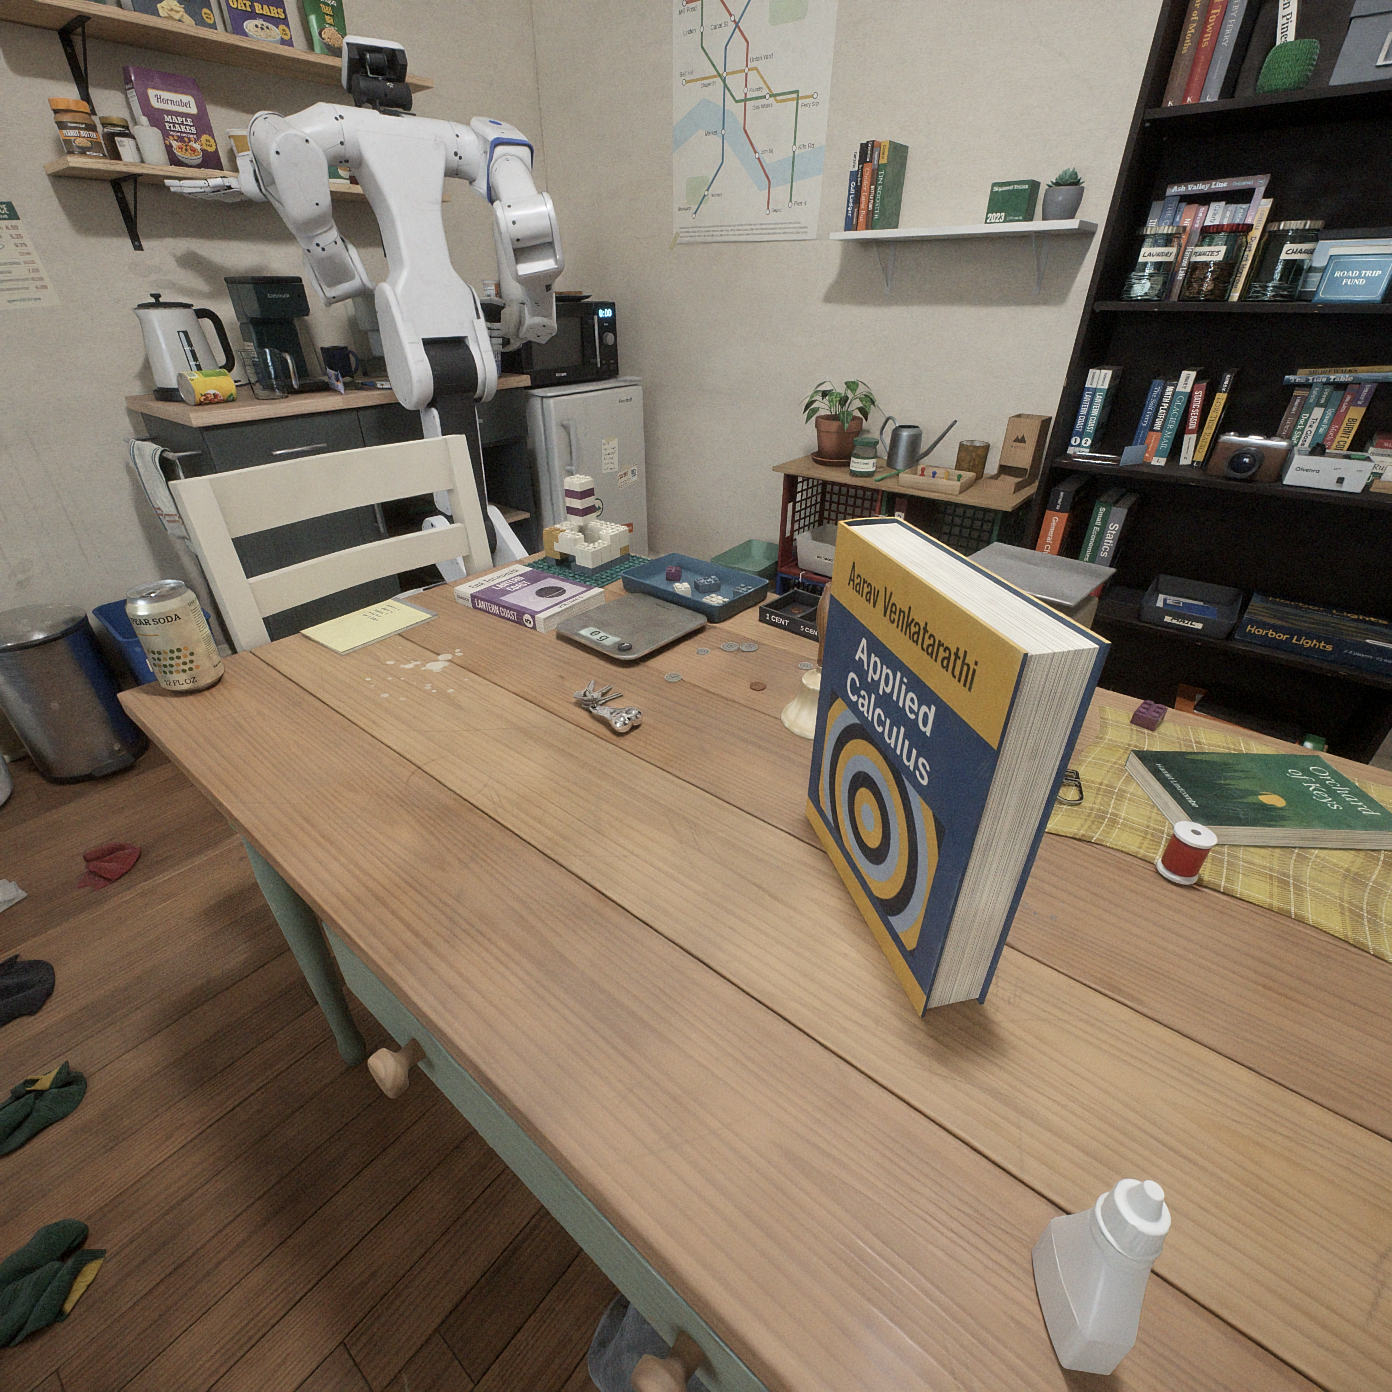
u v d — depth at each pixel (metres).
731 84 2.072
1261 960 0.481
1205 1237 0.342
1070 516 1.741
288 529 1.871
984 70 1.687
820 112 1.952
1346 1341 0.308
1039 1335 0.310
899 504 1.942
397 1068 0.477
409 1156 1.051
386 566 1.052
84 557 1.942
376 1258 0.941
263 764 0.684
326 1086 1.144
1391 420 1.457
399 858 0.571
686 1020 0.444
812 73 1.925
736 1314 0.317
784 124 2.023
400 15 2.106
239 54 1.756
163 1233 0.967
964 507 2.072
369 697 0.796
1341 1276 0.328
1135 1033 0.435
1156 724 0.720
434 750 0.704
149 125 1.651
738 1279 0.328
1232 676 1.824
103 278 1.789
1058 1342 0.301
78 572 1.943
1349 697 1.686
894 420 2.057
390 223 1.498
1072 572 0.705
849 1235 0.343
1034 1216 0.350
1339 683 1.687
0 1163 1.045
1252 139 1.423
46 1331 0.876
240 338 2.058
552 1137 0.383
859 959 0.484
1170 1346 0.307
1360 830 0.562
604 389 2.500
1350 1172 0.367
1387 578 1.558
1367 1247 0.338
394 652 0.894
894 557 0.425
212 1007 1.271
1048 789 0.362
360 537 2.032
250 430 1.719
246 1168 1.038
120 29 1.584
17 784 1.846
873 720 0.461
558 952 0.490
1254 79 1.389
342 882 0.548
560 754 0.698
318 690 0.811
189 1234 0.966
